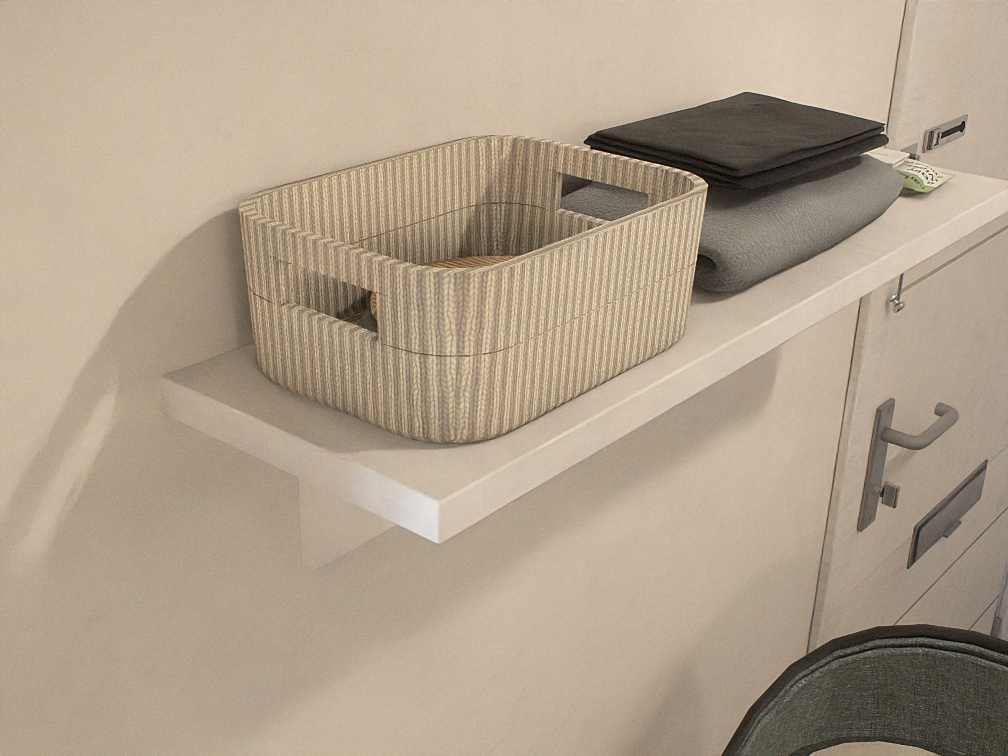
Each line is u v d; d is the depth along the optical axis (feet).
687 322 2.848
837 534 5.590
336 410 2.397
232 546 2.803
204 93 2.406
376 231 2.754
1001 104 5.848
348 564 3.130
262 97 2.516
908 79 4.794
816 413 5.159
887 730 4.525
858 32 4.477
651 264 2.515
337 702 3.252
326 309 2.695
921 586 7.043
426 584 3.407
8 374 2.252
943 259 5.833
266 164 2.572
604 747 4.519
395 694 3.439
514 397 2.289
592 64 3.325
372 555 3.193
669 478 4.322
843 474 5.463
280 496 2.876
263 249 2.353
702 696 5.073
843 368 5.246
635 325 2.542
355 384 2.316
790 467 5.108
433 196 2.867
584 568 4.045
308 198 2.580
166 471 2.596
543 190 2.961
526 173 2.970
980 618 8.293
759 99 3.566
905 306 5.229
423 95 2.868
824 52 4.320
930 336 5.993
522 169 2.969
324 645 3.147
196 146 2.426
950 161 5.551
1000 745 4.361
